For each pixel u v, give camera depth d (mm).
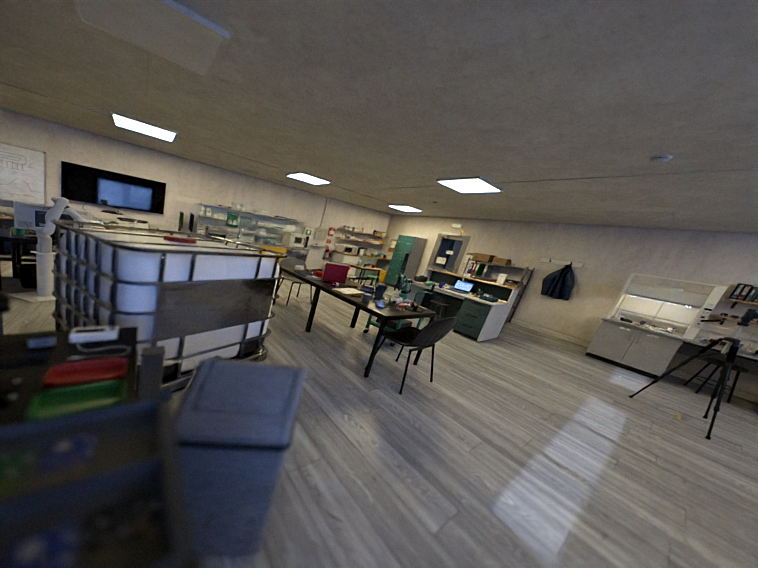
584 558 1117
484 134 1978
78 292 1651
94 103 2760
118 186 4416
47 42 1739
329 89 1724
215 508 856
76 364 859
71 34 1604
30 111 3494
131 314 1348
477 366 2924
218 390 848
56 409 693
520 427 1949
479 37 1121
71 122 3702
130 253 1356
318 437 1527
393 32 1173
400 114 1893
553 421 2101
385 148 2622
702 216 3067
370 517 1134
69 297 1743
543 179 2737
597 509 1365
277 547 973
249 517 882
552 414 2202
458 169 2880
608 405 2532
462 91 1508
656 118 1453
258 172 5056
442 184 3624
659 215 3321
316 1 1082
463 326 3945
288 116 2256
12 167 3773
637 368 3570
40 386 766
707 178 2074
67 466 461
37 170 3912
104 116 3155
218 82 1881
